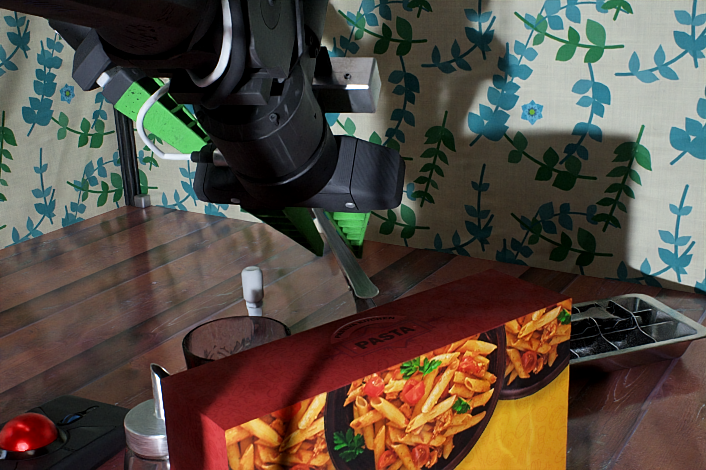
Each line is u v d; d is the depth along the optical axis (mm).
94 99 1392
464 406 461
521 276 1111
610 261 1084
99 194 1426
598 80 1029
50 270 1195
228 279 1139
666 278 1054
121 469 739
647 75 1000
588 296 1044
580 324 904
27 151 1301
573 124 1060
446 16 1105
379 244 1244
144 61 398
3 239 1287
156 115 609
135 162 1455
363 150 533
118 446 755
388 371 423
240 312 1037
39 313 1058
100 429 754
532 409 496
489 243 1163
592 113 1044
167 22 338
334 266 1169
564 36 1035
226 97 406
